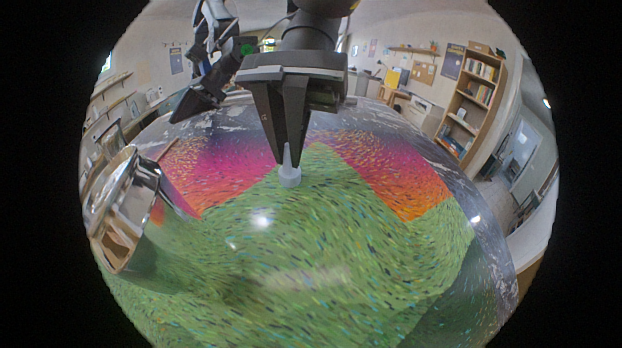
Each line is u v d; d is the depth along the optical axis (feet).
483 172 4.775
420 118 4.719
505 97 1.250
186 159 0.657
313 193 0.581
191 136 0.880
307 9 0.216
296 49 0.291
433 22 2.700
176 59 3.816
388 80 5.893
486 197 4.032
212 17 0.387
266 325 0.215
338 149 0.837
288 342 0.184
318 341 0.194
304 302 0.286
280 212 0.501
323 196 0.574
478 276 0.240
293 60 0.283
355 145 0.892
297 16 0.277
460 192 0.665
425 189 0.651
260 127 0.998
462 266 0.311
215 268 0.191
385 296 0.295
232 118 1.129
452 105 3.494
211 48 0.537
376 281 0.336
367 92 3.705
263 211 0.495
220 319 0.187
